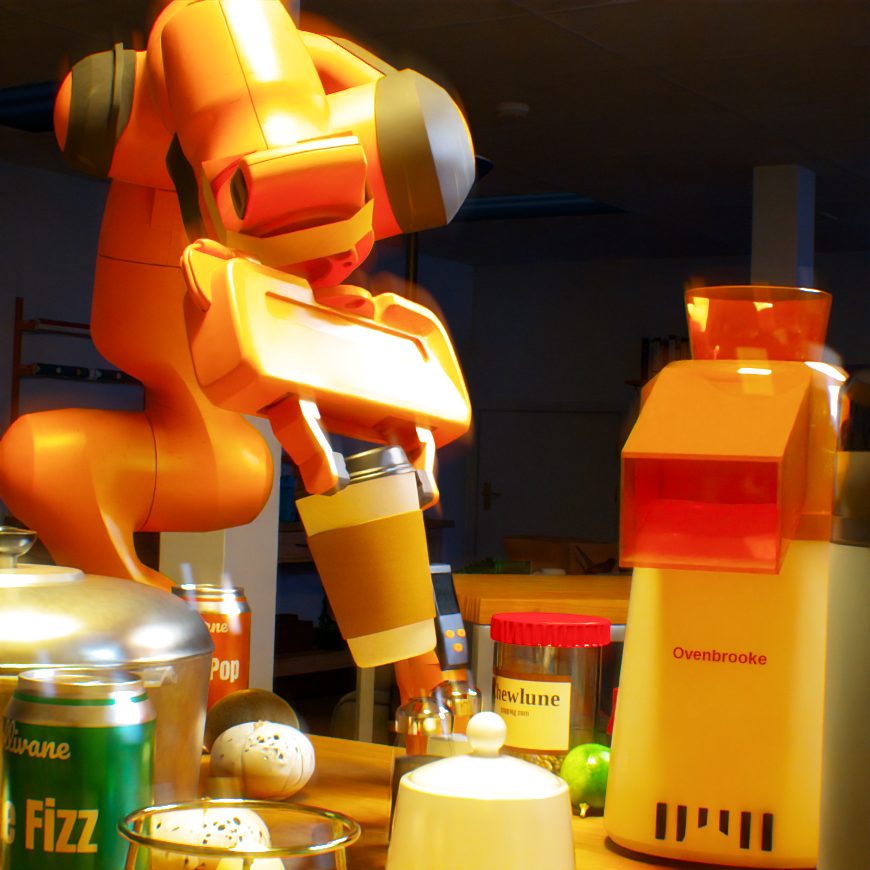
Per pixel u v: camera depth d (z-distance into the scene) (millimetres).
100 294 1488
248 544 3561
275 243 896
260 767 1060
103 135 1352
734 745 923
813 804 918
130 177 1391
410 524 875
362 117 1019
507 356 9530
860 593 502
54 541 1490
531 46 4615
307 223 905
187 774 949
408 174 1017
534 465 9409
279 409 856
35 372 6758
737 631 930
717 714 929
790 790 916
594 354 9229
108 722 707
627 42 4526
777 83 4921
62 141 1377
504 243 8703
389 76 1043
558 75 4936
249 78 932
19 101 5561
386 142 1013
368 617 866
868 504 501
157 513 1513
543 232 8245
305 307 888
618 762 969
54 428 1475
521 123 5661
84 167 1380
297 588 8359
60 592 911
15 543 962
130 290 1467
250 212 878
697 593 942
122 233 1466
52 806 700
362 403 888
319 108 953
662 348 8783
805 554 931
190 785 956
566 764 1081
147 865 726
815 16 4177
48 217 6915
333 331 900
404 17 4362
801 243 6197
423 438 934
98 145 1357
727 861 921
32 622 871
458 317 9553
